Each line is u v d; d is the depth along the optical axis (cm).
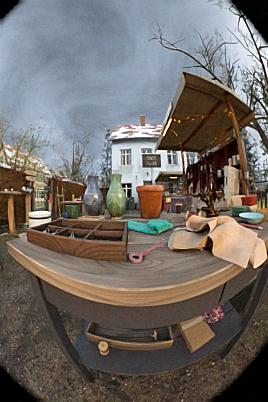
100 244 16.5
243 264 7.0
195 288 9.4
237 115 106.0
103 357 20.6
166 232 29.3
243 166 84.0
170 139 270.9
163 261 15.3
